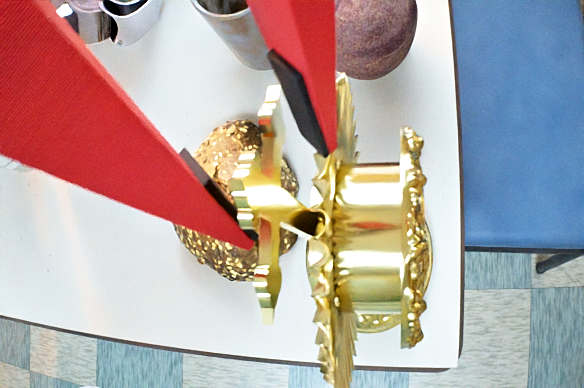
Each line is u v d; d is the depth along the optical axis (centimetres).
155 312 41.1
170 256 41.4
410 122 36.8
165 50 44.6
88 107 5.5
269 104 11.3
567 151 56.3
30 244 46.7
